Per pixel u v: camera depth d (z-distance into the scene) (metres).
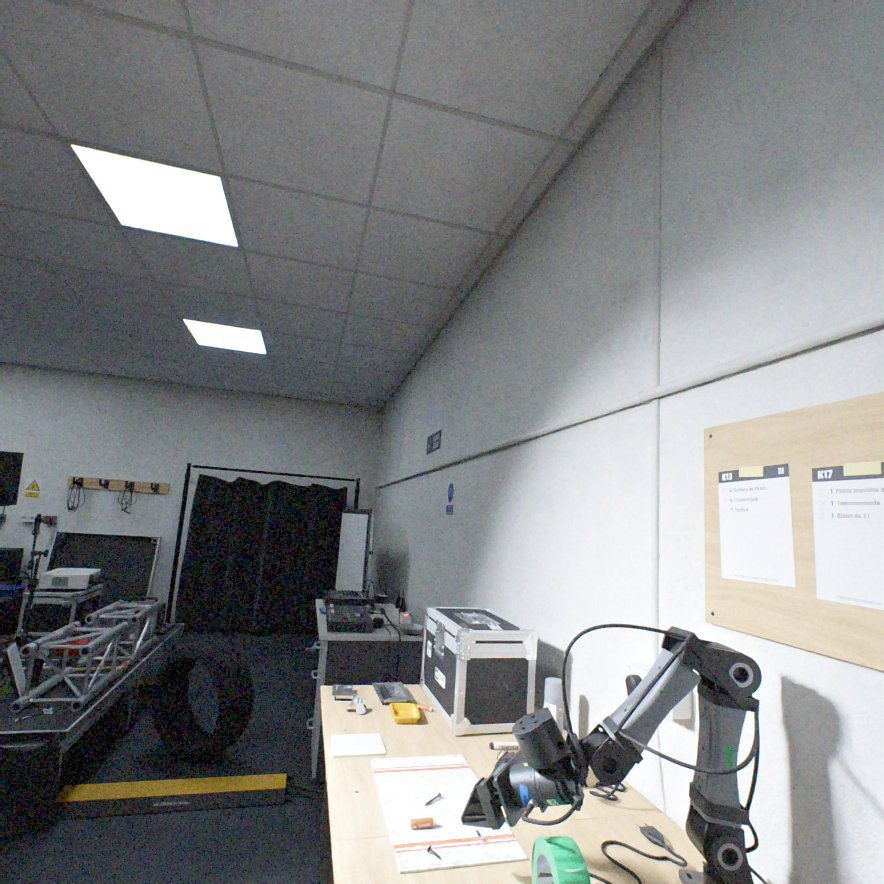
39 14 1.373
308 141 1.780
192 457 5.529
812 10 0.896
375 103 1.595
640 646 1.166
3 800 1.894
